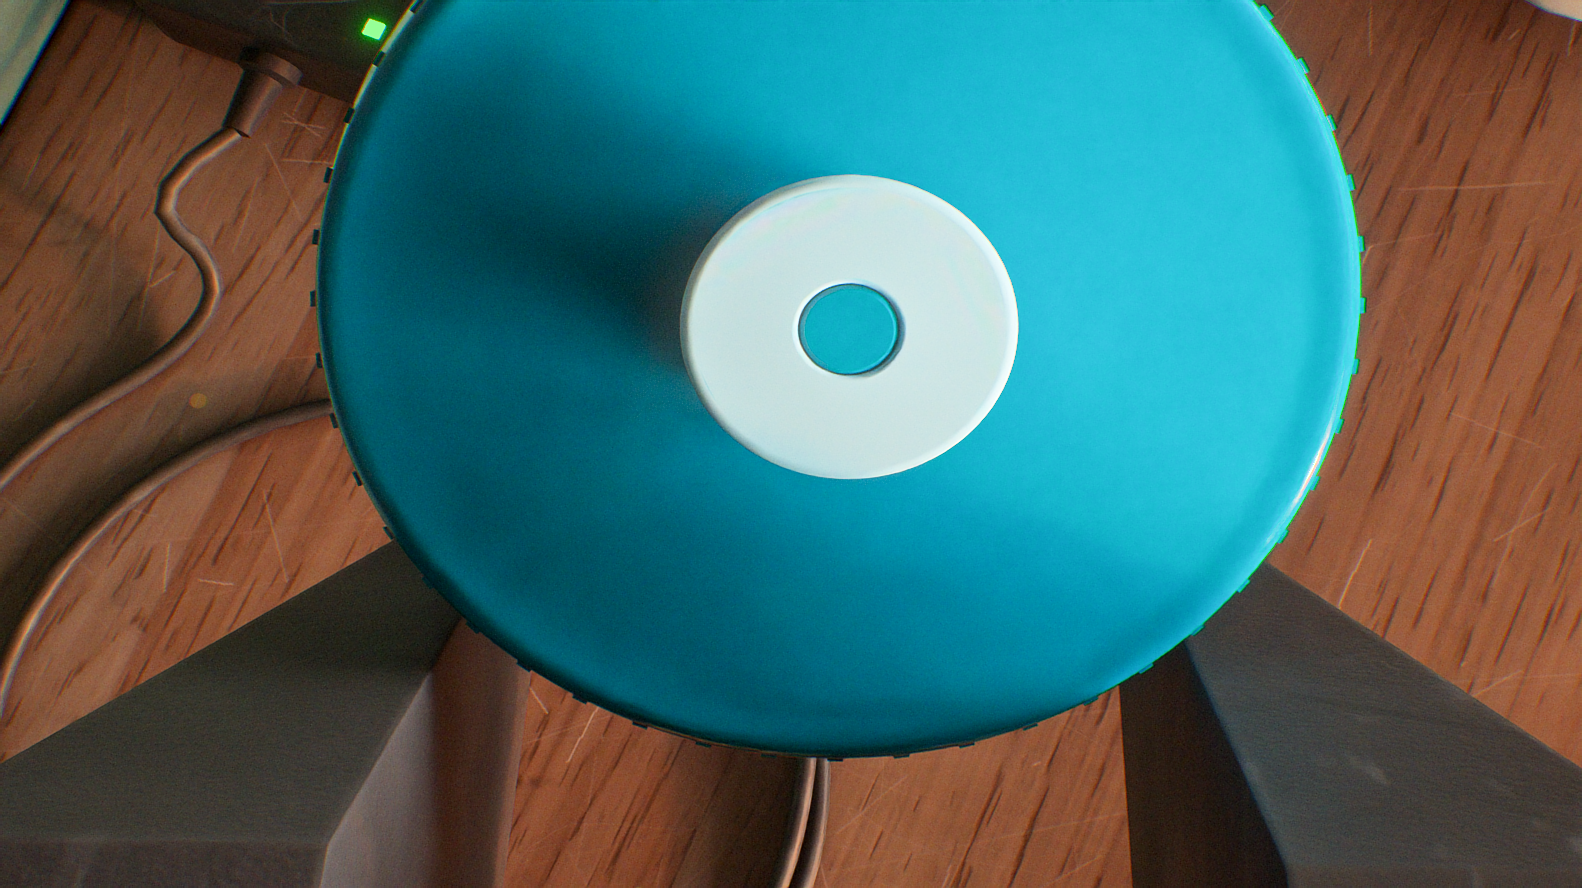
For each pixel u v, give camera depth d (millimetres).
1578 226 457
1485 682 441
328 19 444
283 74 457
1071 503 163
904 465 148
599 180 159
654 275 159
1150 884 196
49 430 463
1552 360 452
